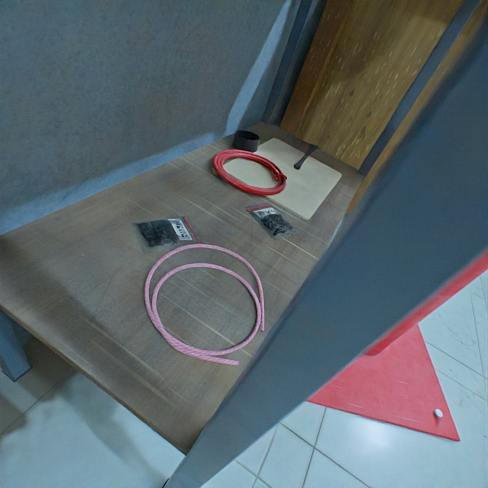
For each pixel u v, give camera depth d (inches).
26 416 20.39
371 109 40.47
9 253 15.09
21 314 13.19
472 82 2.30
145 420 11.90
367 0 35.05
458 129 2.48
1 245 15.27
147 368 13.20
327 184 31.67
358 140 43.18
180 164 25.95
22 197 16.46
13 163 15.03
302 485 22.45
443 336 39.00
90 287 15.12
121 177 22.68
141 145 22.69
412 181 2.84
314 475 23.16
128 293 15.54
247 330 16.15
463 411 31.63
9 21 11.87
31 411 20.66
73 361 12.52
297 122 44.08
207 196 23.80
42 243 16.09
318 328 4.44
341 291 3.90
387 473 24.91
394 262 3.35
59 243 16.42
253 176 28.01
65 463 19.32
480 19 31.67
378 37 36.30
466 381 34.72
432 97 3.08
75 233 17.24
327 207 28.52
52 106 15.19
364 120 41.53
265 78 35.46
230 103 31.30
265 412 6.52
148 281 16.17
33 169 16.14
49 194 17.88
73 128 16.90
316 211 27.35
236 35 25.70
